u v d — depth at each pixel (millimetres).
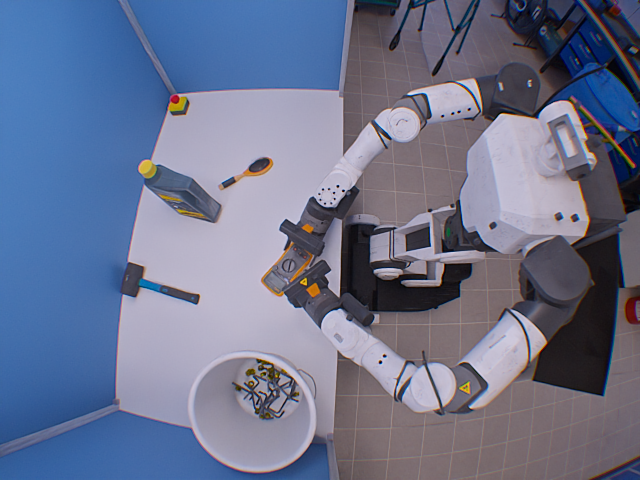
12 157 409
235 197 982
